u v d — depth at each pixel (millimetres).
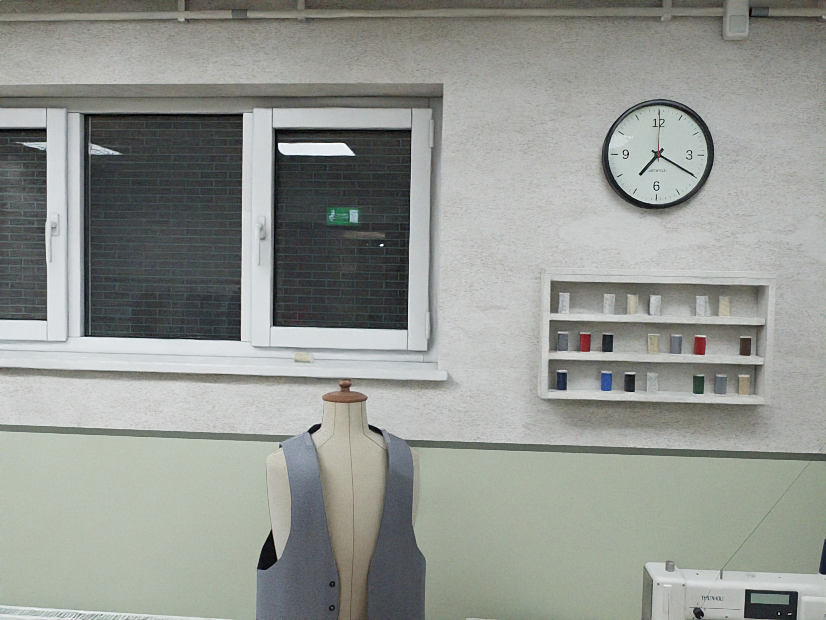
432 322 2407
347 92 2341
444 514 2267
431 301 2404
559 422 2228
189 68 2259
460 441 2252
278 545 1777
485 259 2220
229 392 2299
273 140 2415
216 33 2247
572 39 2171
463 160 2211
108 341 2491
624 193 2141
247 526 2315
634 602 2237
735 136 2150
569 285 2194
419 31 2202
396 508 1766
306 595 1733
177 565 2338
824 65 2121
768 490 2191
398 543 1780
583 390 2175
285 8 2228
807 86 2128
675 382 2185
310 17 2198
